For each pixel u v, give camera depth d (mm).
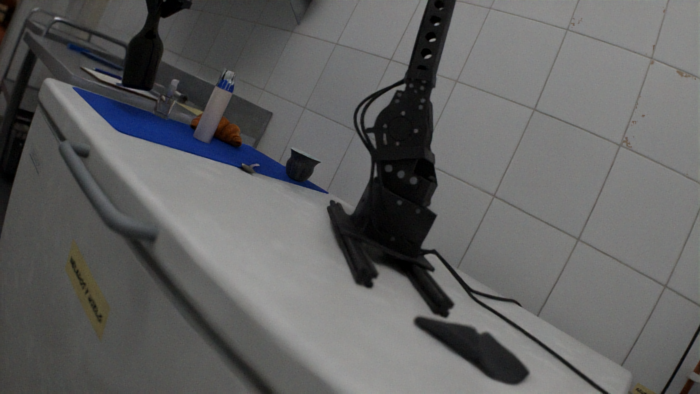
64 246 607
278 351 330
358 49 1284
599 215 849
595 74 892
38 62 3365
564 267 874
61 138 724
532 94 973
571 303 851
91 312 522
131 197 491
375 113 1211
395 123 668
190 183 603
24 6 3048
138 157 599
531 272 912
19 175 842
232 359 375
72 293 568
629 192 818
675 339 709
